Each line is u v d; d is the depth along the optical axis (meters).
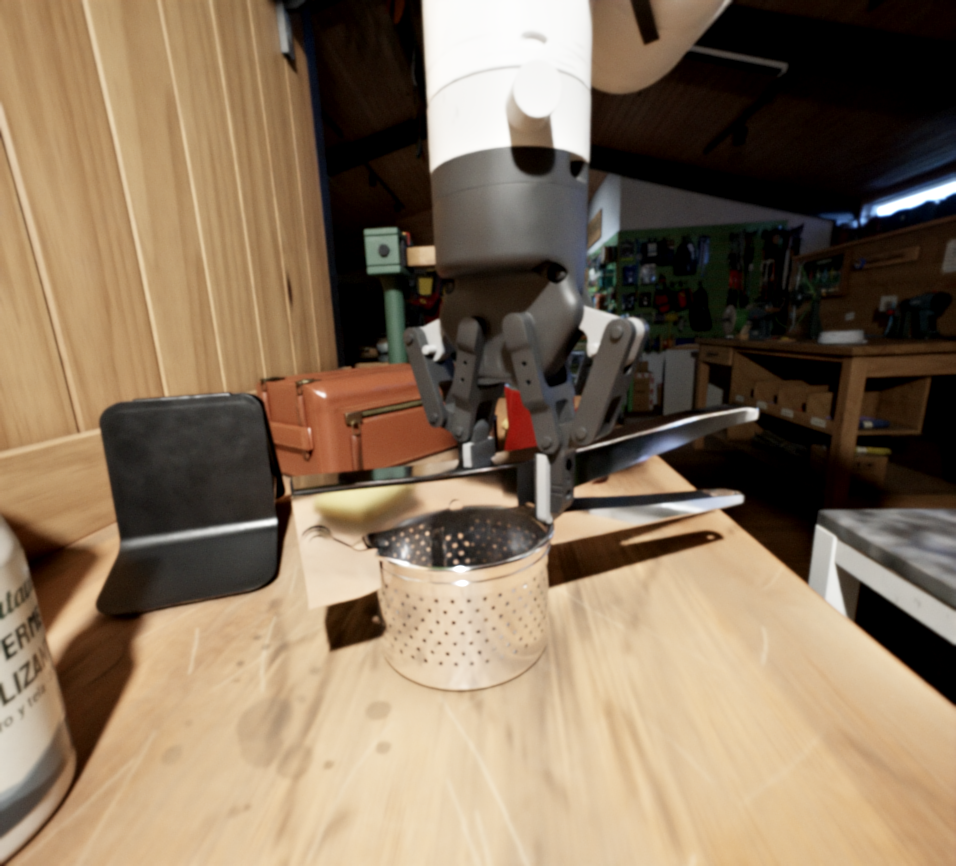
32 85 0.424
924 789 0.178
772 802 0.174
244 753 0.201
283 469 0.596
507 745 0.199
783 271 5.446
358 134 5.368
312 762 0.196
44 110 0.433
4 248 0.394
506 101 0.189
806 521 2.494
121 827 0.175
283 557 0.379
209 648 0.270
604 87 0.280
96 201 0.481
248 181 0.763
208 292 0.657
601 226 6.547
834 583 0.482
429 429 0.652
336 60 4.038
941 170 4.342
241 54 0.756
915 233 2.602
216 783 0.189
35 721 0.172
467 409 0.261
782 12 2.933
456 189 0.208
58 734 0.184
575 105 0.201
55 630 0.295
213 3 0.690
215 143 0.679
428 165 6.903
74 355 0.450
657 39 0.230
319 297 1.044
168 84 0.590
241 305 0.735
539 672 0.241
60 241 0.441
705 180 5.335
